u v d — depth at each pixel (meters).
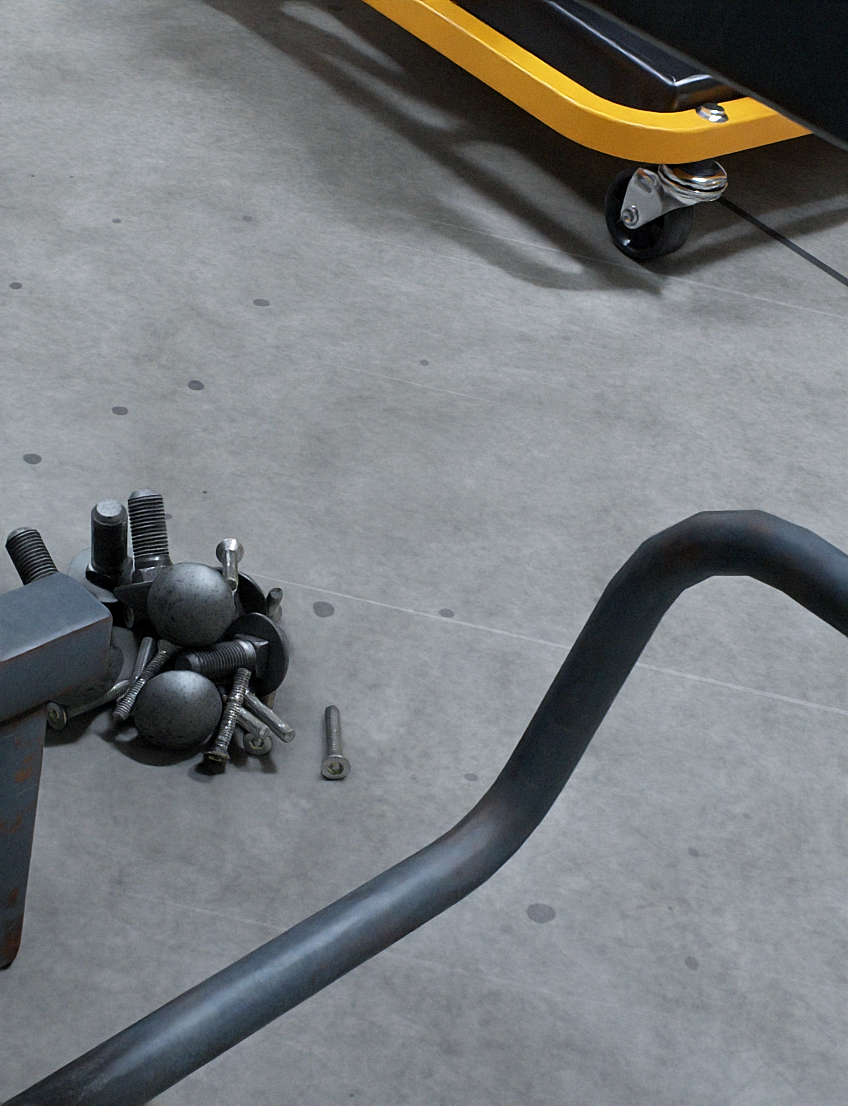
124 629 0.762
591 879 0.705
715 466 0.937
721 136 1.028
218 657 0.716
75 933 0.641
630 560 0.479
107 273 0.967
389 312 0.991
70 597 0.562
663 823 0.735
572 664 0.486
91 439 0.856
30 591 0.561
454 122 1.180
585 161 1.173
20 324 0.916
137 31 1.192
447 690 0.771
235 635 0.736
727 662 0.820
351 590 0.808
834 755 0.786
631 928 0.690
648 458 0.931
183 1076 0.433
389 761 0.733
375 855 0.693
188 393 0.898
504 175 1.138
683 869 0.718
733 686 0.808
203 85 1.152
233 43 1.206
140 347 0.921
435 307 1.004
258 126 1.125
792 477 0.942
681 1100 0.636
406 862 0.485
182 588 0.703
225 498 0.841
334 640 0.781
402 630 0.794
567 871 0.706
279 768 0.718
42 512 0.809
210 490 0.844
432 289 1.018
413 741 0.744
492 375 0.963
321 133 1.134
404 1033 0.635
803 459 0.957
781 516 0.914
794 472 0.946
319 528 0.837
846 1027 0.674
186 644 0.711
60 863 0.663
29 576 0.739
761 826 0.745
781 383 1.011
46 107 1.091
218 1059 0.613
